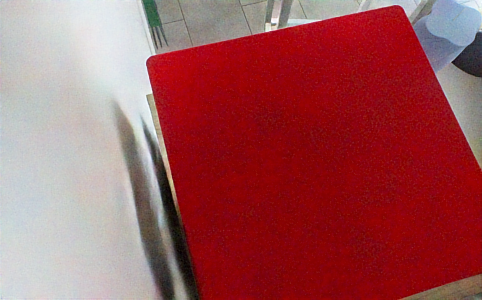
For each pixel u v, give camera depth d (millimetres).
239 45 440
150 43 1576
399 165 404
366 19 462
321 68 436
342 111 420
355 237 377
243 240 370
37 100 209
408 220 385
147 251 376
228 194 383
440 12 459
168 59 429
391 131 416
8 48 194
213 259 363
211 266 360
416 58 448
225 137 403
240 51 438
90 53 384
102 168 301
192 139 400
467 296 550
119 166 363
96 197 264
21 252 148
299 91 425
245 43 441
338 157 403
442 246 379
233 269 361
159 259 425
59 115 238
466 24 456
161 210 548
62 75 268
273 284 358
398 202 391
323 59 440
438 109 428
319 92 426
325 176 395
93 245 230
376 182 396
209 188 384
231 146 400
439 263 373
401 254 374
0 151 155
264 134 407
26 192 166
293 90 425
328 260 368
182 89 418
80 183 240
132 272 299
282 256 367
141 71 889
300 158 400
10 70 188
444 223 386
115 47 576
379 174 399
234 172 391
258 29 1739
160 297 373
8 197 151
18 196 158
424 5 999
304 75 432
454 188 399
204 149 397
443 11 460
